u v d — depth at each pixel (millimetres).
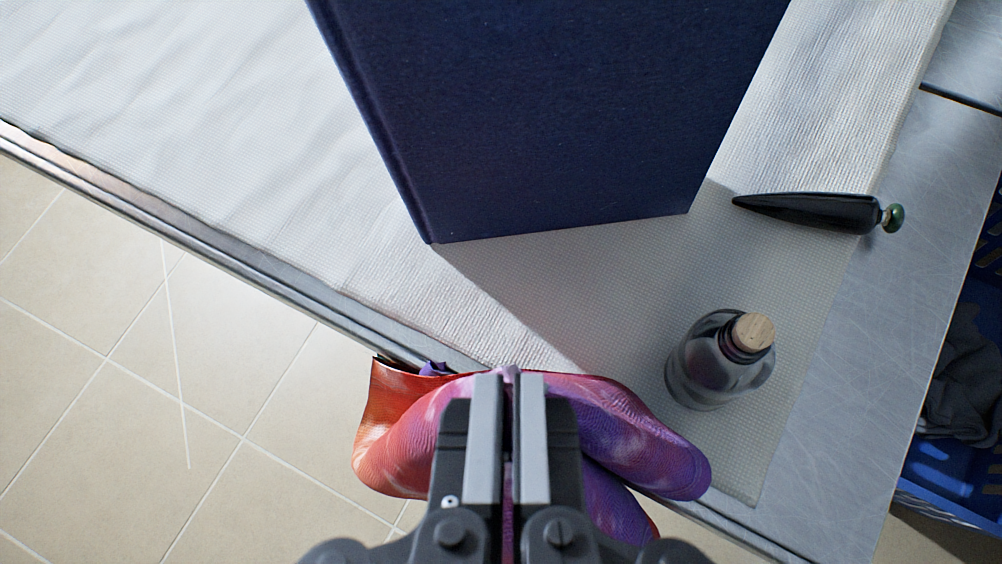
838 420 335
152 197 398
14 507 1152
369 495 1131
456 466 123
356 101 241
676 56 235
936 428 1030
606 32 219
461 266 370
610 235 374
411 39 211
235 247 384
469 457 120
